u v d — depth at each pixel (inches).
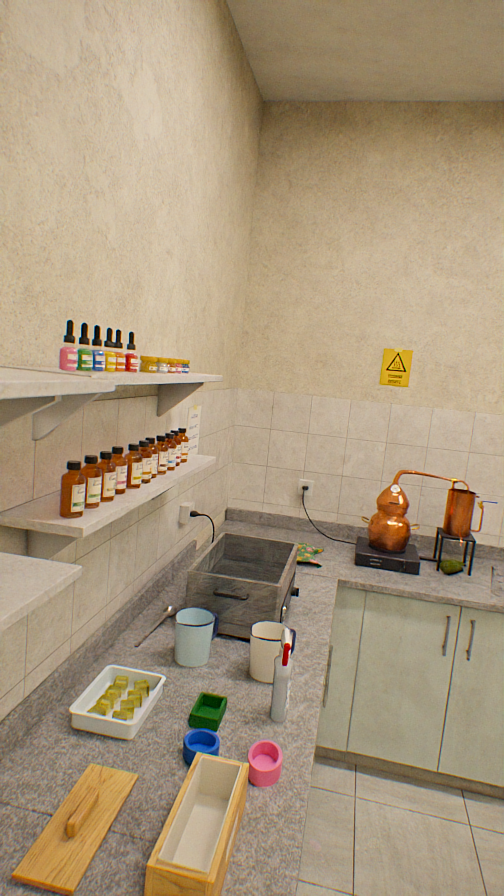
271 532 116.07
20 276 42.55
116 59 52.98
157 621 71.74
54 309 47.52
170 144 67.84
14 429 43.66
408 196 107.81
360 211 109.82
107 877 37.09
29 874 36.24
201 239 83.53
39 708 51.22
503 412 109.22
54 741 49.03
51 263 46.32
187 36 69.21
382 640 94.71
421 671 94.06
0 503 43.08
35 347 45.49
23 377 29.31
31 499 47.14
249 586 68.35
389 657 94.84
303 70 98.55
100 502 48.63
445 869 82.10
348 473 116.33
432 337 110.06
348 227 110.61
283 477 119.16
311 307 113.89
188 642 62.05
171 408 72.92
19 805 42.09
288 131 110.64
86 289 52.32
